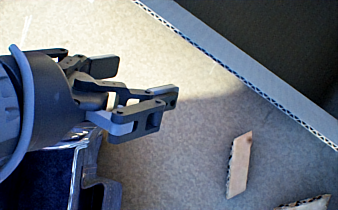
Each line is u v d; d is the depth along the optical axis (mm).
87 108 516
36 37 865
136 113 516
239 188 845
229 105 868
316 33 860
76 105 509
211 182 873
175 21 560
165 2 607
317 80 862
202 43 551
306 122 543
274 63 862
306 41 860
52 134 502
